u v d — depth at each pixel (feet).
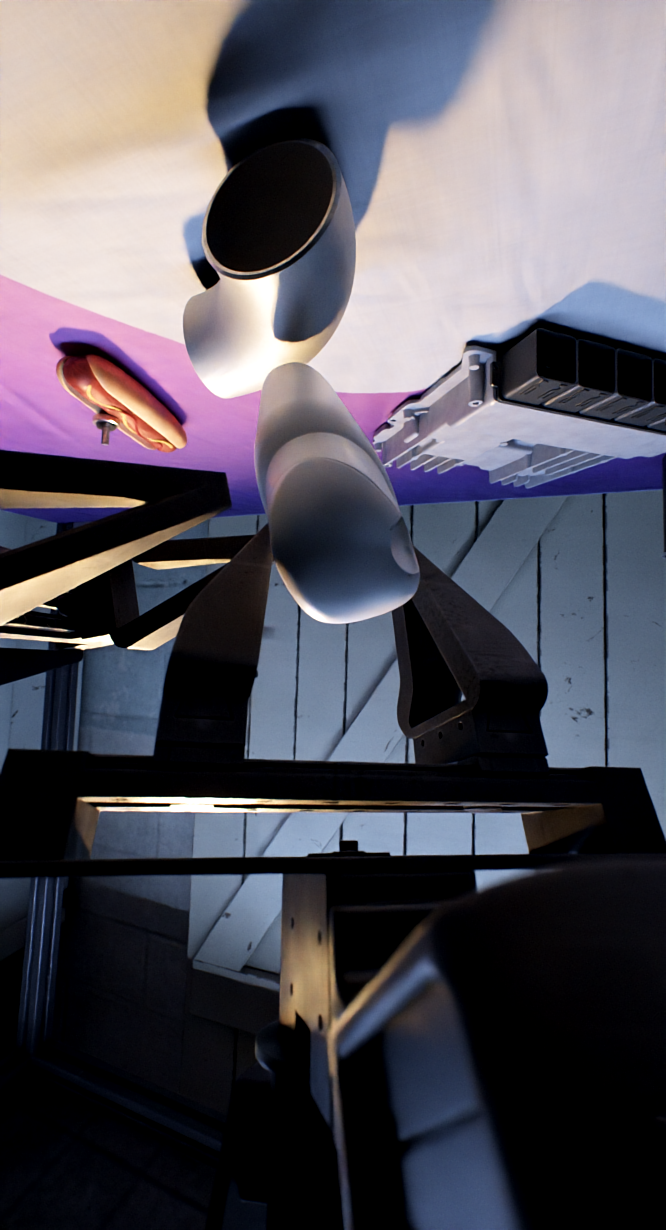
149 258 0.852
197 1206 3.637
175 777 0.347
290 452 0.424
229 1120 0.341
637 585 2.911
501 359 1.073
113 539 0.390
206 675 0.366
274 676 3.589
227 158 0.669
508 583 3.087
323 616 0.429
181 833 4.218
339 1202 0.281
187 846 4.186
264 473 0.469
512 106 0.597
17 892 4.104
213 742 0.361
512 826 3.022
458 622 0.468
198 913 3.633
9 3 0.512
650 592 2.888
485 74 0.565
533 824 0.488
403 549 0.421
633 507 2.949
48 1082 2.853
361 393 1.324
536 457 1.528
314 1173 0.289
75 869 0.281
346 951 0.258
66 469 0.393
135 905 4.342
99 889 4.508
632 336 1.040
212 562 0.659
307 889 0.327
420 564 0.539
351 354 1.135
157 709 4.411
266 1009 3.343
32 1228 3.470
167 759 0.350
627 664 2.896
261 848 3.519
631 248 0.807
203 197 0.729
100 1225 3.506
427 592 0.503
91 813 0.385
